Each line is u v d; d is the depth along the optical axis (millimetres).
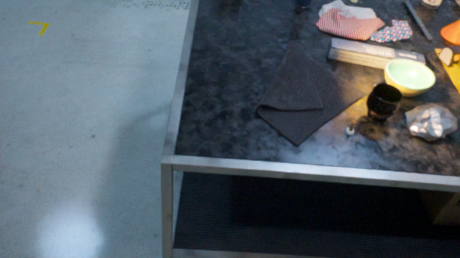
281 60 1476
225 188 1648
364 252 1520
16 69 2469
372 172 1151
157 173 2044
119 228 1819
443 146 1255
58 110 2273
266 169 1116
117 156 2093
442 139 1277
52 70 2497
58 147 2096
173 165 1100
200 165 1102
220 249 1463
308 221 1583
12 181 1933
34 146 2085
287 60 1440
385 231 1592
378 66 1504
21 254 1702
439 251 1560
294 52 1490
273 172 1120
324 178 1137
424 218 1657
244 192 1644
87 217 1841
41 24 2808
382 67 1503
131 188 1968
